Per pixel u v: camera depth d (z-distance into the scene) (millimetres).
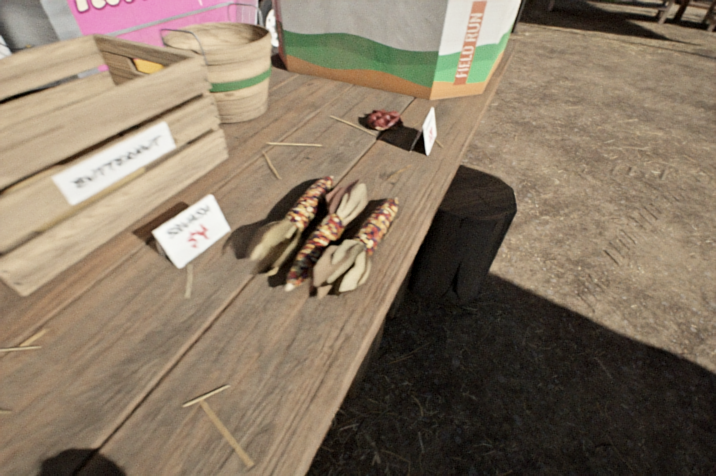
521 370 1356
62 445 365
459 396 1281
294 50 1123
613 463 1129
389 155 797
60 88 701
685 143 2700
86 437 371
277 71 1187
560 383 1319
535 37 4862
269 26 3759
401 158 788
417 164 771
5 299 498
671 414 1241
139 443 368
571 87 3512
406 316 1530
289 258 551
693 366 1373
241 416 389
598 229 1957
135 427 379
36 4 2164
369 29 973
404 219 637
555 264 1761
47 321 479
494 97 3292
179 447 366
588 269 1736
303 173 740
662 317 1538
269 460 359
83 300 499
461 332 1475
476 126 918
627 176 2351
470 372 1348
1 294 504
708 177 2358
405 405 1257
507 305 1577
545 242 1876
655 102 3271
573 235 1919
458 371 1351
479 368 1360
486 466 1120
